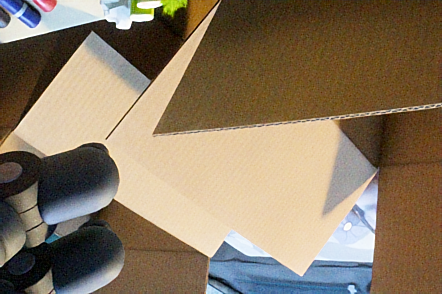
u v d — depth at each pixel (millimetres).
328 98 442
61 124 712
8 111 709
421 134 874
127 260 999
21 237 156
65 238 177
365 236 1176
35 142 695
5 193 154
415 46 436
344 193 842
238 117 476
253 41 544
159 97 617
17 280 163
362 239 1175
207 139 669
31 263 167
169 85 621
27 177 160
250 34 555
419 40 439
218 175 692
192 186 672
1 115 713
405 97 405
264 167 733
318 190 806
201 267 909
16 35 678
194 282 905
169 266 944
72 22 630
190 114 509
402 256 796
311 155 780
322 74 465
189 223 866
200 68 554
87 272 171
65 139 719
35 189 159
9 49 819
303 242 815
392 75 427
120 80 751
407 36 448
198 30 627
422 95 399
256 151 719
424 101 394
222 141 683
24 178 160
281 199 766
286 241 793
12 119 691
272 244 778
